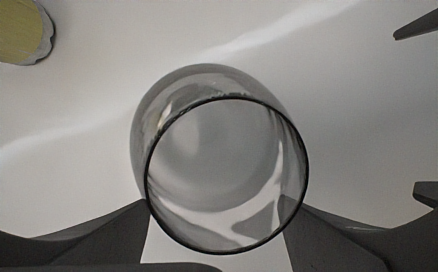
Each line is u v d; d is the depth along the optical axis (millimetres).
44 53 261
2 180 285
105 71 271
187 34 266
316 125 269
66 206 285
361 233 75
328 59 263
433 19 84
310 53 263
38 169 283
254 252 283
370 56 262
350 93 266
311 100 267
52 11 268
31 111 277
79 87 274
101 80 272
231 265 285
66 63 272
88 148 279
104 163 280
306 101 268
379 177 272
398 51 261
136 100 273
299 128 270
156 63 269
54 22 269
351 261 79
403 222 275
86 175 282
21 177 284
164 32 266
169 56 268
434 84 262
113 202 283
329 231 92
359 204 275
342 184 274
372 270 69
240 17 263
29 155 282
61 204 285
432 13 84
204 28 265
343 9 259
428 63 261
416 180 271
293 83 267
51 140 279
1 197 287
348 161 272
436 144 267
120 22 267
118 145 278
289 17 261
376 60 262
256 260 284
